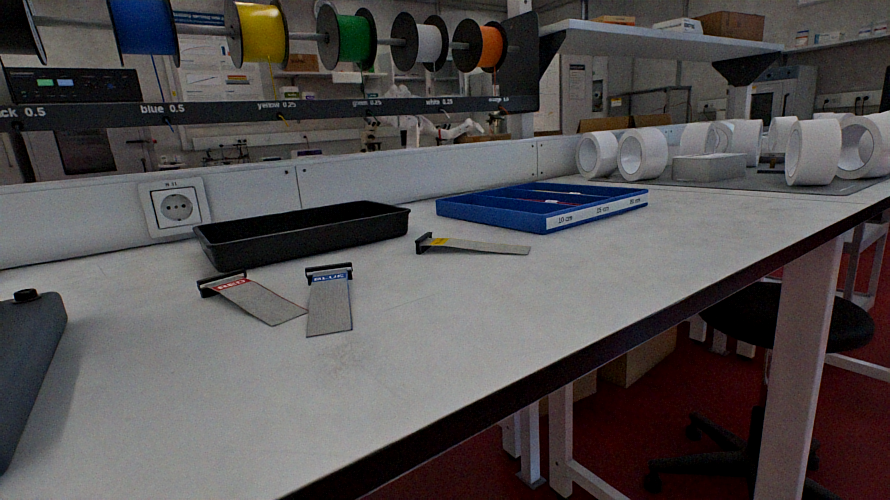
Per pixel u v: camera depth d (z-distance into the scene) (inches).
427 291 14.82
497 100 36.02
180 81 186.55
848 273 65.90
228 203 27.00
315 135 219.72
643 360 70.89
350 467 7.25
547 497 49.55
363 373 9.96
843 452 52.98
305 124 218.91
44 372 10.50
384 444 7.62
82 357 11.74
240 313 14.04
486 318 12.39
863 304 74.80
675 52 55.30
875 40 161.35
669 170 42.32
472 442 59.10
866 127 28.85
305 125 219.00
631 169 37.78
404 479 53.58
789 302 26.95
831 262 24.87
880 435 55.26
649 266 15.75
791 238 17.91
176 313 14.43
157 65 181.27
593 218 23.30
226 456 7.60
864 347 75.33
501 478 52.69
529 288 14.44
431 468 55.04
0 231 21.46
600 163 39.44
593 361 10.74
